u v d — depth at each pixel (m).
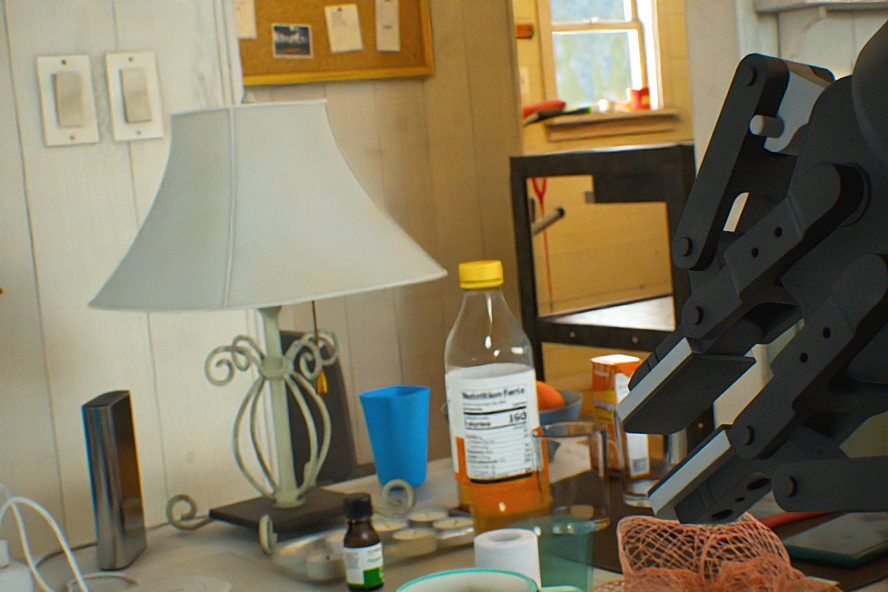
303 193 1.338
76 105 1.882
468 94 3.705
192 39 1.980
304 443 2.620
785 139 0.375
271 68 3.377
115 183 1.925
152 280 1.325
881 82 0.307
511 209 3.791
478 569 0.864
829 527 1.216
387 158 3.575
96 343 1.917
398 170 3.594
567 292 6.351
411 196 3.617
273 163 1.333
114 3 1.917
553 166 3.325
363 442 3.561
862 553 1.142
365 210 1.373
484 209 3.743
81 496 1.911
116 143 1.924
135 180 1.941
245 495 2.045
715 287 0.382
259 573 1.281
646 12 6.594
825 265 0.351
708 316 0.383
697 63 2.642
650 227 6.607
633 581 0.952
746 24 2.565
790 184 0.365
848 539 1.177
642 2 6.606
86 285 1.907
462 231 3.707
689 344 0.390
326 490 1.478
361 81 3.528
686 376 0.396
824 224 0.346
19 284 1.858
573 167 3.270
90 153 1.905
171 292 1.289
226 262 1.279
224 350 1.385
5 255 1.847
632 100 6.498
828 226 0.347
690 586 1.060
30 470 1.873
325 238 1.325
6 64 1.841
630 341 3.189
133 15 1.932
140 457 1.956
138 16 1.936
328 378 2.584
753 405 0.366
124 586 1.279
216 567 1.313
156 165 1.957
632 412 0.408
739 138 0.379
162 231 1.357
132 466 1.376
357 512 1.190
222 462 2.023
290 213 1.320
